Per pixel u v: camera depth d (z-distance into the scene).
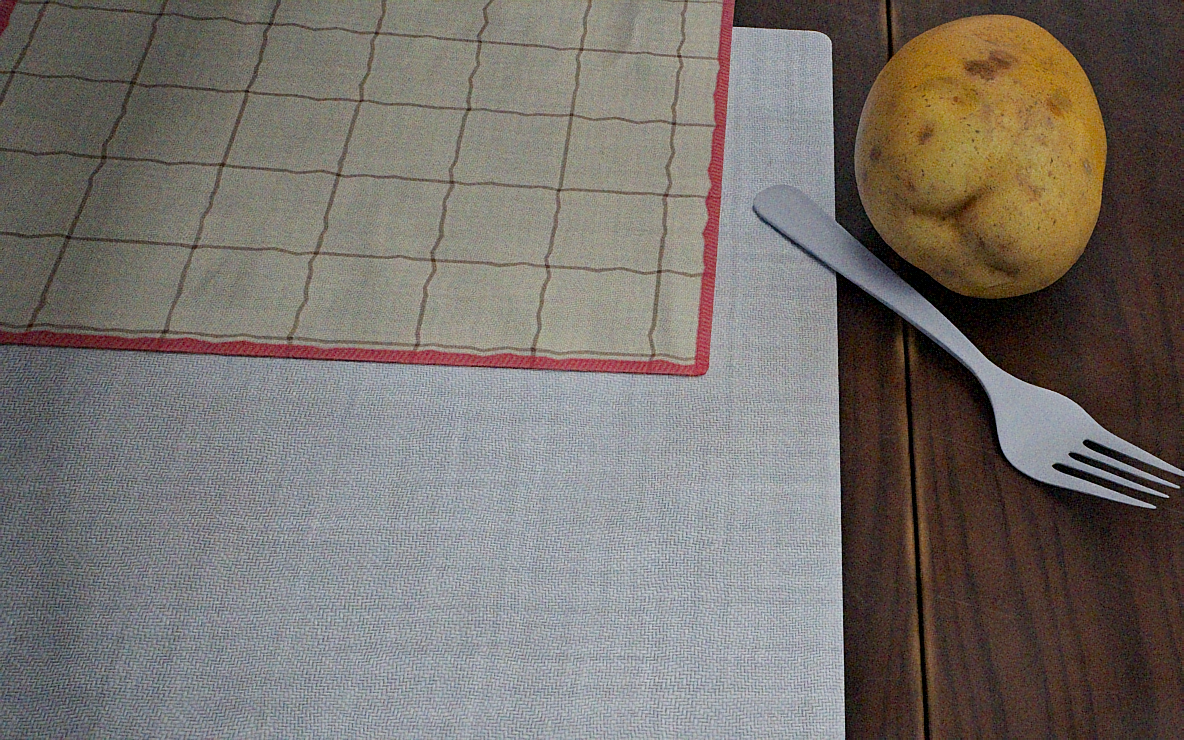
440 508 0.369
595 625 0.353
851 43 0.494
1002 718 0.352
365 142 0.439
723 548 0.369
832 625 0.359
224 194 0.422
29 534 0.356
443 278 0.411
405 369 0.393
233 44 0.458
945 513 0.385
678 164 0.446
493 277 0.413
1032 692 0.356
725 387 0.399
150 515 0.361
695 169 0.446
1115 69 0.497
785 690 0.347
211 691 0.336
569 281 0.415
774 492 0.380
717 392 0.398
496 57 0.466
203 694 0.335
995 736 0.349
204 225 0.415
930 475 0.392
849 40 0.495
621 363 0.399
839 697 0.347
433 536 0.364
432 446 0.380
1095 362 0.420
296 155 0.434
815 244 0.429
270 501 0.366
